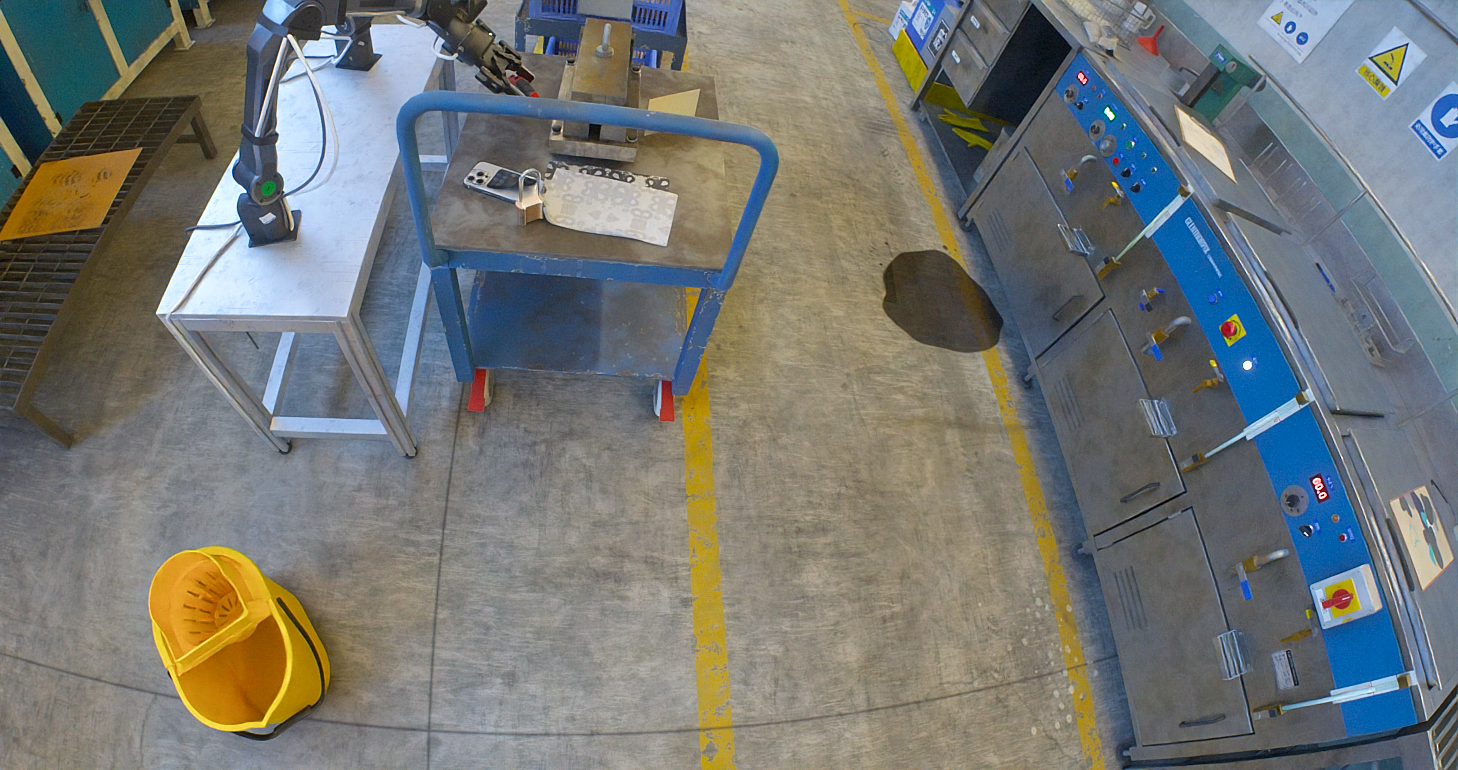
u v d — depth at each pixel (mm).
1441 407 1065
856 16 3340
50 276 1014
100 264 1313
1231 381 1190
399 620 1150
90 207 1138
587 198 1072
